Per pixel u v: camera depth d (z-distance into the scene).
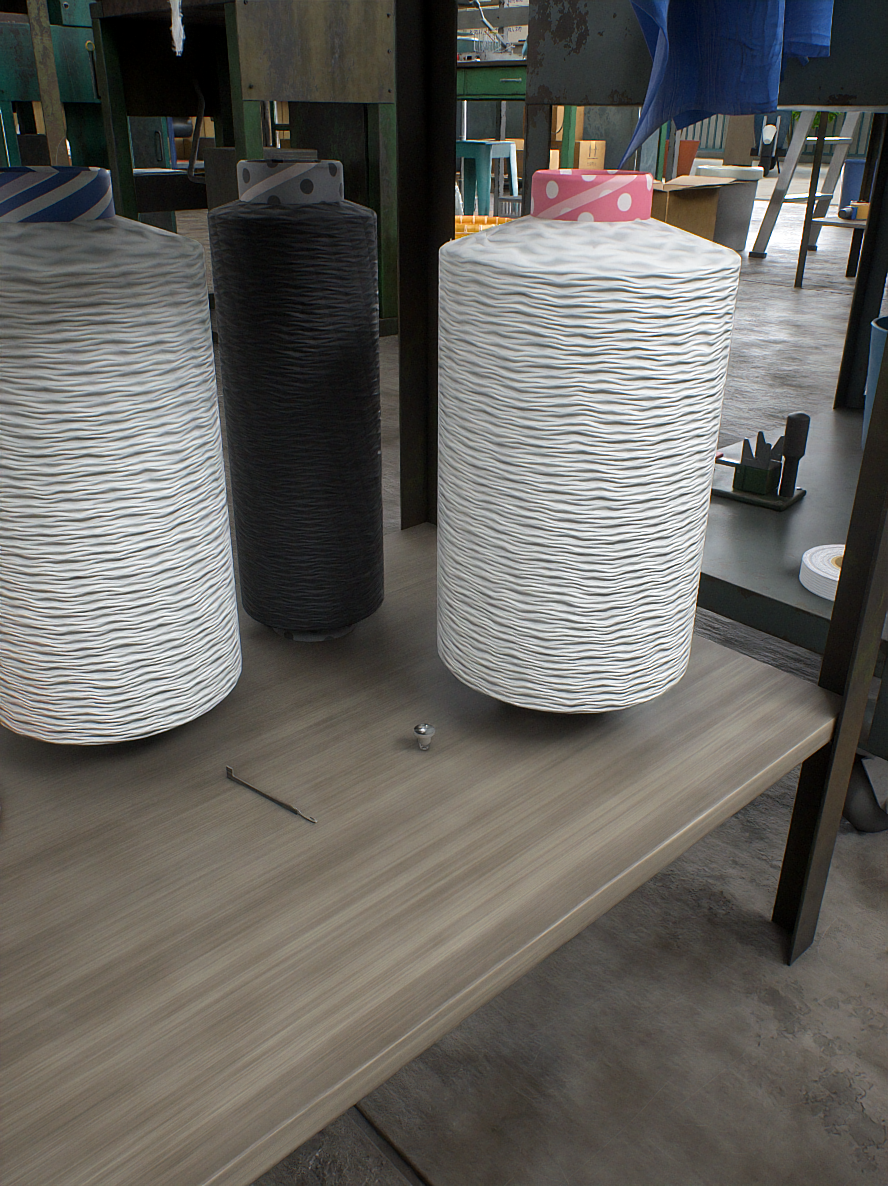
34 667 0.548
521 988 0.726
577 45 0.820
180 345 0.515
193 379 0.530
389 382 2.357
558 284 0.495
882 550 0.604
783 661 1.168
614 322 0.500
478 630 0.602
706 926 0.784
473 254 0.524
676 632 0.607
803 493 1.118
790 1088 0.654
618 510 0.545
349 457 0.671
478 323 0.527
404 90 0.790
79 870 0.515
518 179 7.844
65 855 0.525
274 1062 0.412
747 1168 0.604
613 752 0.616
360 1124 0.632
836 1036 0.691
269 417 0.648
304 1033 0.426
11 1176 0.367
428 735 0.607
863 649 0.637
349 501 0.684
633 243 0.512
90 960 0.461
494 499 0.559
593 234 0.517
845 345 1.433
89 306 0.472
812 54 0.631
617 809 0.566
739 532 1.026
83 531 0.514
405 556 0.885
